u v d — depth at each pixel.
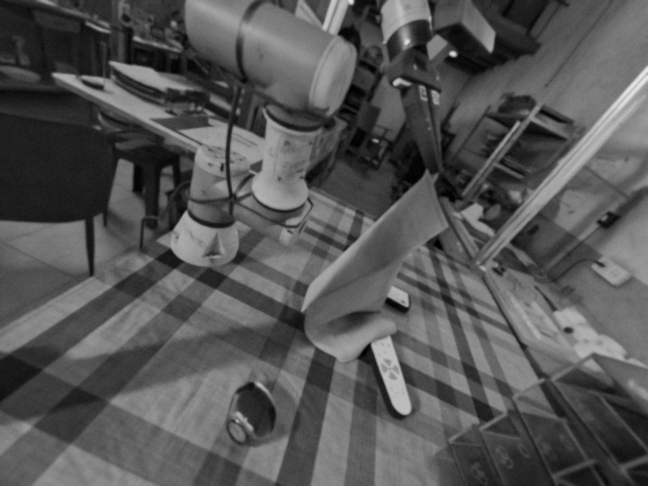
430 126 0.359
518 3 4.061
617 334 1.288
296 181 0.376
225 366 0.371
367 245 0.426
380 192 4.828
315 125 0.306
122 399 0.297
